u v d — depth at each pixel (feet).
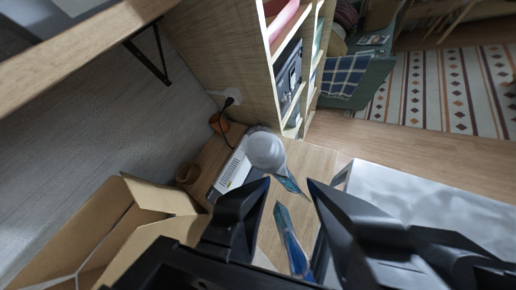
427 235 1.019
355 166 1.475
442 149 3.047
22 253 0.965
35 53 0.366
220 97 1.806
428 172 2.920
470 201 1.052
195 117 1.872
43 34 0.424
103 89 1.060
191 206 1.361
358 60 2.977
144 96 1.300
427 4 4.060
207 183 1.676
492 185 2.501
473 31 4.416
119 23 0.476
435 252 0.911
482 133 2.940
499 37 3.991
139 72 1.215
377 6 4.320
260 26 0.744
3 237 0.881
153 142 1.498
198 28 0.979
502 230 0.931
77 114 0.987
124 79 1.145
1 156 0.794
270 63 0.959
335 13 4.346
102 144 1.150
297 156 1.438
